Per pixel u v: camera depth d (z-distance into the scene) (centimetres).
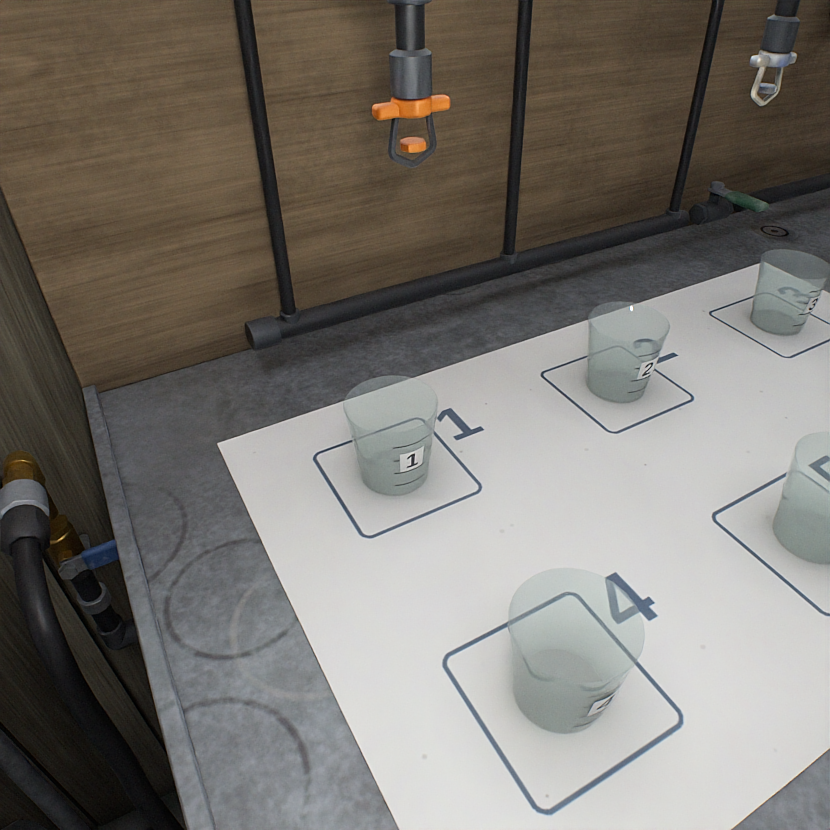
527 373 58.7
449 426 53.1
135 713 89.0
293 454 50.7
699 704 34.4
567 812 30.4
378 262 65.0
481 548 43.2
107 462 49.2
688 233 83.4
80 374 56.2
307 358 61.9
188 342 59.7
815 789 31.0
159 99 47.4
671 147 75.7
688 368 58.9
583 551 42.8
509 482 47.9
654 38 65.8
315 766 32.7
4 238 49.3
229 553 43.7
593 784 31.3
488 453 50.4
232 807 31.1
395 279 67.1
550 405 55.0
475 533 44.2
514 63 59.9
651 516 45.0
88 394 56.1
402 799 31.0
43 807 63.7
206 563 43.0
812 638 37.2
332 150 56.2
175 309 57.3
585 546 43.1
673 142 75.4
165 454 51.6
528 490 47.3
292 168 55.4
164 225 52.8
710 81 72.9
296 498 47.0
